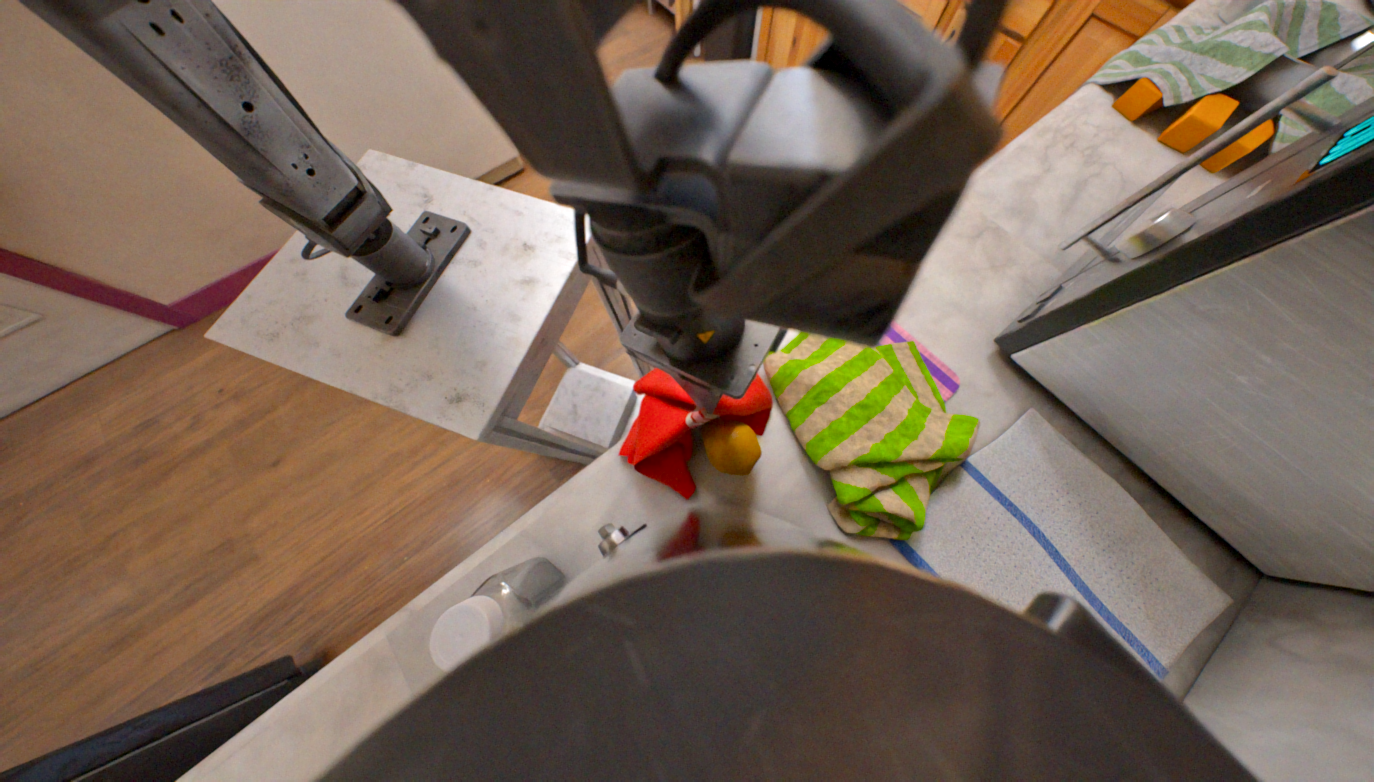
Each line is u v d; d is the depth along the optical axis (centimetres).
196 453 129.2
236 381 138.1
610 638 7.5
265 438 131.1
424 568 117.5
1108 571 35.3
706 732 6.5
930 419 38.2
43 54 88.0
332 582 116.1
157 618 112.6
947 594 8.0
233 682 89.6
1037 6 91.1
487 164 157.6
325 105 113.2
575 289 44.6
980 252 48.0
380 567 117.6
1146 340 30.5
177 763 75.0
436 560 118.3
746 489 38.0
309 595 114.9
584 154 7.8
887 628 7.5
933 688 6.9
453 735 7.0
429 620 34.0
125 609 113.4
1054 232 49.1
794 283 9.0
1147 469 36.9
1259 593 34.4
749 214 8.6
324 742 31.0
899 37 5.1
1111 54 86.9
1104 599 34.5
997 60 102.9
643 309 15.2
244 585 115.7
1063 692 7.2
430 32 6.6
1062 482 37.9
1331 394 24.3
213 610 113.4
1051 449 39.0
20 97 90.1
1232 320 25.8
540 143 8.1
